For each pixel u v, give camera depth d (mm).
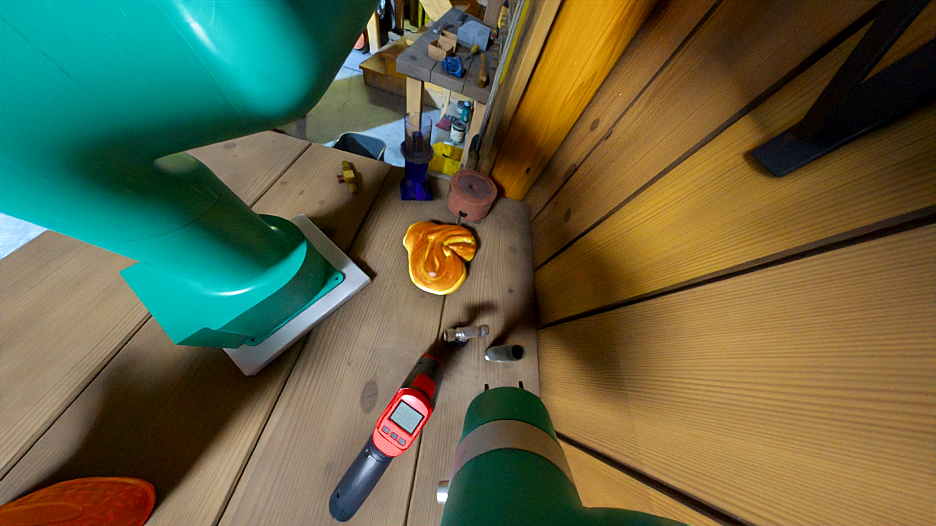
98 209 99
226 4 80
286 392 236
